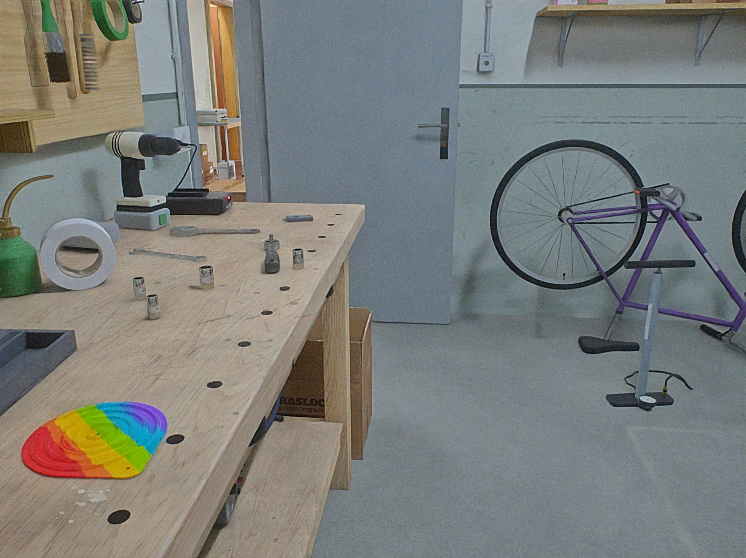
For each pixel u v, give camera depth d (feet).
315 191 10.237
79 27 4.380
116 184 5.452
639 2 9.412
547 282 9.540
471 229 10.777
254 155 10.279
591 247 10.653
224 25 27.844
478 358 9.502
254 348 2.829
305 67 9.639
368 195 10.164
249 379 2.544
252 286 3.645
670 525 6.003
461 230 10.802
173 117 6.573
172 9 6.349
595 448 7.230
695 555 5.631
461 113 10.191
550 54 9.771
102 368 2.643
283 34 9.521
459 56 9.351
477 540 5.820
